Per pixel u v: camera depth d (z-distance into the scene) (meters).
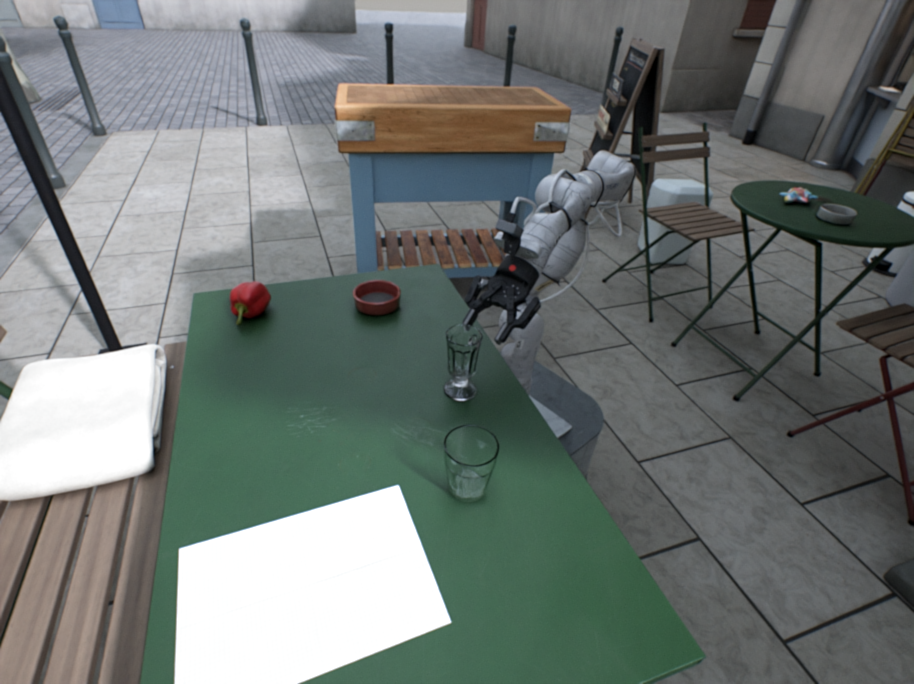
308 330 1.054
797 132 4.942
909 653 1.251
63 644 0.785
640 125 3.293
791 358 2.249
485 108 1.995
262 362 0.963
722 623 1.294
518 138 2.081
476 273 2.487
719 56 6.442
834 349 2.324
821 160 4.735
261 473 0.750
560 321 2.424
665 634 0.585
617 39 5.933
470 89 2.306
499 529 0.689
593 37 7.669
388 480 0.749
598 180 1.036
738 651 1.241
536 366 1.647
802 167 4.766
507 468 0.776
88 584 0.862
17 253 2.768
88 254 2.789
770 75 4.999
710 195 2.694
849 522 1.558
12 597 0.852
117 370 1.170
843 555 1.464
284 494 0.722
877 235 1.601
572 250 1.219
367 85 2.286
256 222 3.233
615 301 2.599
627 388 2.036
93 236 2.981
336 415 0.855
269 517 0.690
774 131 5.164
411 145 2.036
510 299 0.898
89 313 2.322
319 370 0.950
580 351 2.231
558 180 0.948
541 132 2.077
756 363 2.209
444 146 2.057
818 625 1.301
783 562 1.439
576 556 0.660
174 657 0.546
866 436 1.867
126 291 2.493
